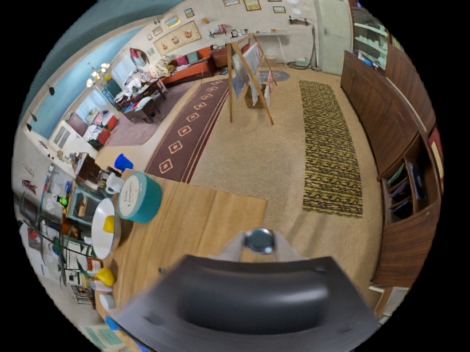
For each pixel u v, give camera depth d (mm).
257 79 1211
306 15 892
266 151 1264
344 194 842
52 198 669
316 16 781
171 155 1630
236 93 1297
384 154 611
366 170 835
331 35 909
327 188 921
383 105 498
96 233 363
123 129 2954
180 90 2786
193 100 2229
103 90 3175
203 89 2376
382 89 427
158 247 327
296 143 1210
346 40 789
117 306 221
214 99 2015
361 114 973
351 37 651
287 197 1007
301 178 1040
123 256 338
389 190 555
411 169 265
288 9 930
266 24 1492
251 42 2048
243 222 305
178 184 414
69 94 1333
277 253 127
